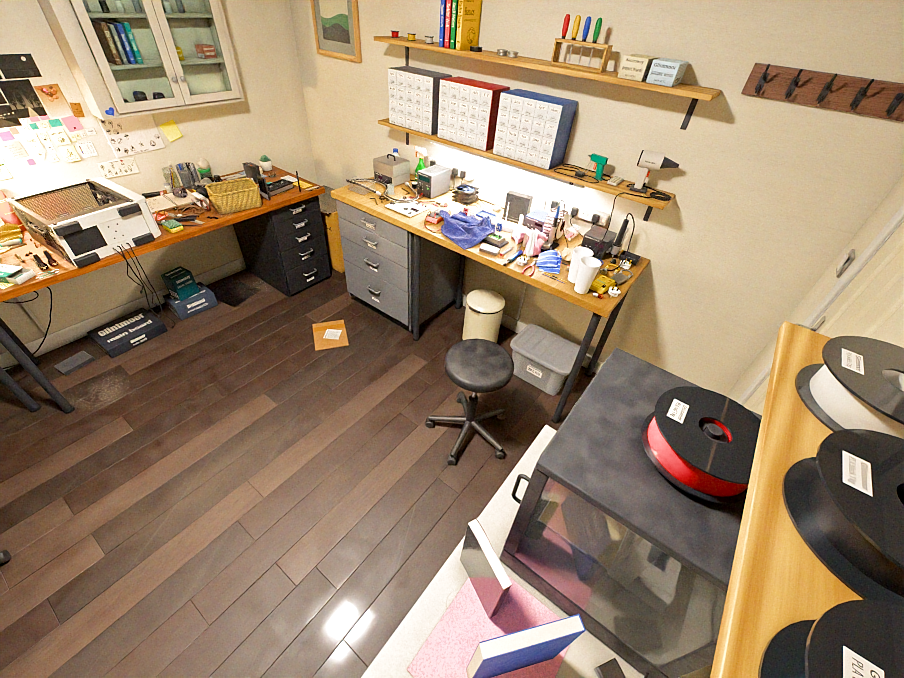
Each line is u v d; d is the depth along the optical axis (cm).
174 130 247.3
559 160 203.0
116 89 203.5
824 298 143.8
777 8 137.4
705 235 185.8
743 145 161.4
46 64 193.6
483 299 251.0
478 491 196.1
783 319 183.5
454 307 307.1
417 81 217.3
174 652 142.4
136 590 155.6
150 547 167.4
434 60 224.3
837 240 158.3
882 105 132.7
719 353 209.2
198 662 140.8
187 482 189.6
